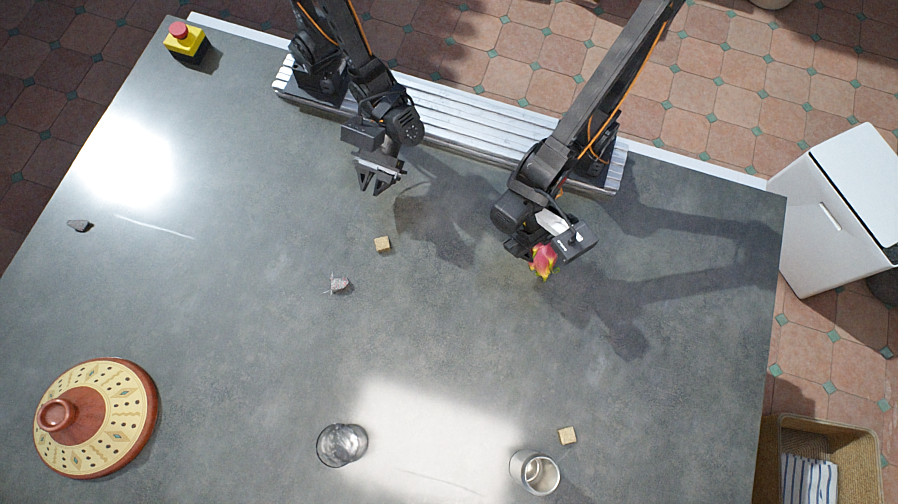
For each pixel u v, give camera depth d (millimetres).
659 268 1168
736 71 2362
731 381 1095
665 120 2264
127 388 1004
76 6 2332
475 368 1082
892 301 2006
